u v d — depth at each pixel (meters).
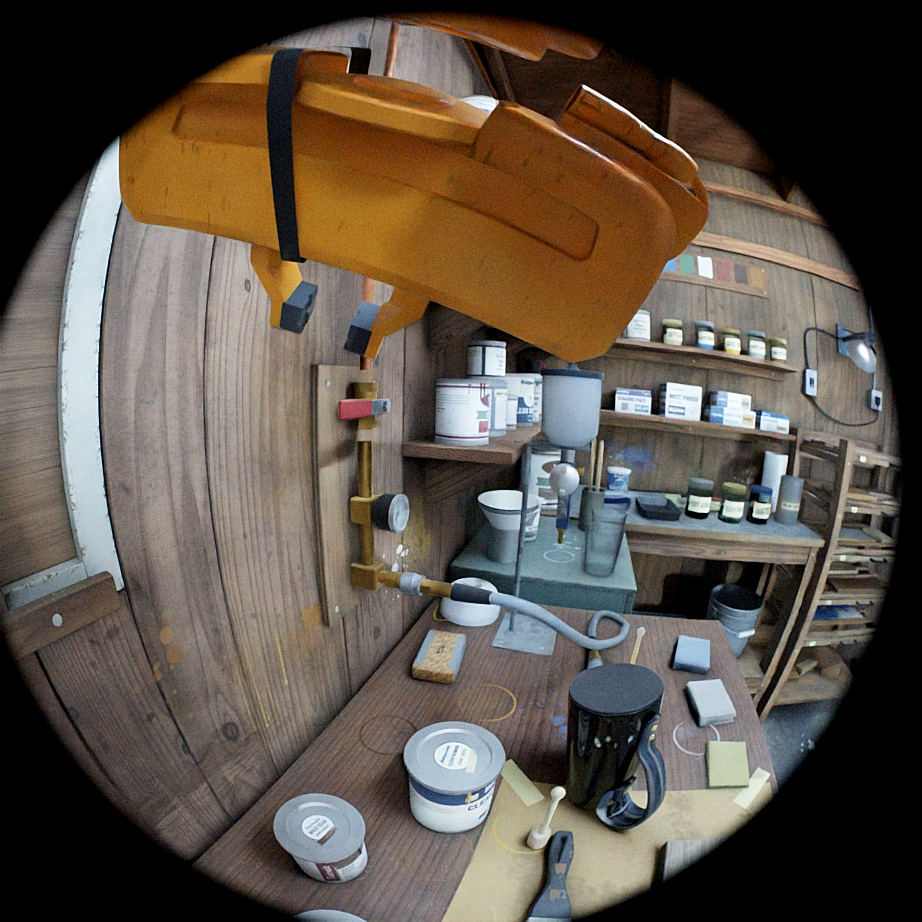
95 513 0.195
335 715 0.499
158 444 0.244
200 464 0.285
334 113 0.069
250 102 0.071
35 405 0.152
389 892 0.222
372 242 0.115
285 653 0.398
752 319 1.281
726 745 0.349
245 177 0.095
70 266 0.147
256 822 0.282
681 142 1.115
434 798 0.289
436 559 0.848
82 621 0.159
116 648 0.204
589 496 1.092
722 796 0.276
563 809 0.323
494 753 0.321
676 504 1.375
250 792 0.320
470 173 0.093
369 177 0.095
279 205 0.100
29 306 0.131
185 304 0.245
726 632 1.235
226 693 0.310
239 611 0.333
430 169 0.094
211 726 0.285
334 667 0.495
